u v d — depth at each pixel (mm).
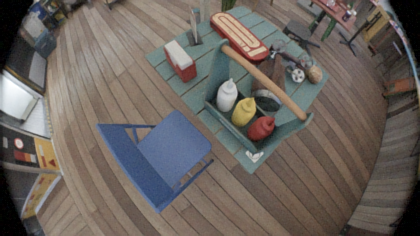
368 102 1491
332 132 1343
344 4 939
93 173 1166
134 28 1692
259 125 441
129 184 1164
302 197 1159
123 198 1124
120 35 1660
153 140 819
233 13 763
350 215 1063
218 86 512
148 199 433
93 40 1660
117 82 1443
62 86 1437
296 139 1315
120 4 1928
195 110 582
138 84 1436
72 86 1433
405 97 1046
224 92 455
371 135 1345
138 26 1702
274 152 1279
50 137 1228
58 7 1567
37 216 880
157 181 540
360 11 1756
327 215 1090
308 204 1137
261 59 616
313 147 1295
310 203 1139
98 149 1236
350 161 1250
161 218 1094
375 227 619
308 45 1628
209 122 570
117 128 592
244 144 525
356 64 1692
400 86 1143
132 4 1899
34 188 795
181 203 1142
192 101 592
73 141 1241
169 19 1734
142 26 1699
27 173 653
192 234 1064
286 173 1226
